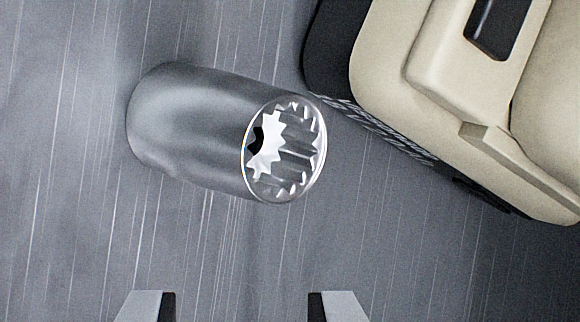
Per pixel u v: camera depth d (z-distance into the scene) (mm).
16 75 335
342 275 425
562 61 373
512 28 368
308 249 413
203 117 337
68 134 348
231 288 395
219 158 332
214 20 372
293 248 408
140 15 356
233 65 380
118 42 353
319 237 415
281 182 343
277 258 405
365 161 422
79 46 345
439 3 364
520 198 420
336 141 412
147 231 371
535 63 379
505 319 484
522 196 419
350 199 421
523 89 379
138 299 198
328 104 407
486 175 407
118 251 366
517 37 376
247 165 345
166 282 379
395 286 442
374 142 423
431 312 456
